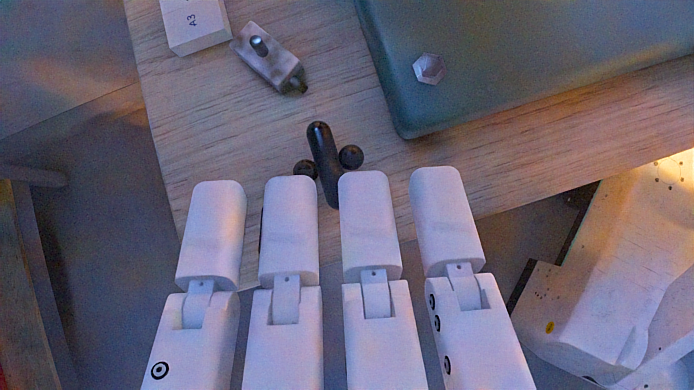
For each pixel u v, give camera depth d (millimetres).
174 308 78
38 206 1216
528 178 228
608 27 194
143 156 1195
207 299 80
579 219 884
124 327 1170
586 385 1056
